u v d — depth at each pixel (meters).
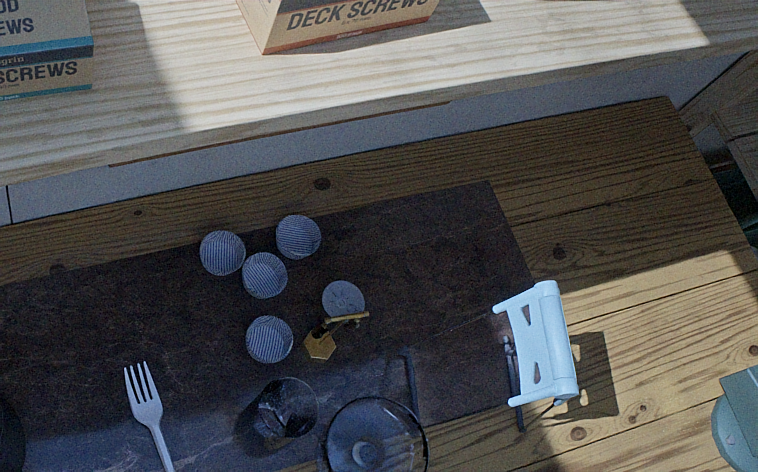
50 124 0.478
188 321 0.950
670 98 1.156
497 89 0.531
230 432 0.906
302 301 0.969
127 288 0.960
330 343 0.934
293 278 0.979
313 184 1.030
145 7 0.515
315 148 1.012
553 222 1.035
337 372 0.939
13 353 0.923
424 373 0.946
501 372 0.952
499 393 0.942
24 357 0.922
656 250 1.032
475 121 1.058
